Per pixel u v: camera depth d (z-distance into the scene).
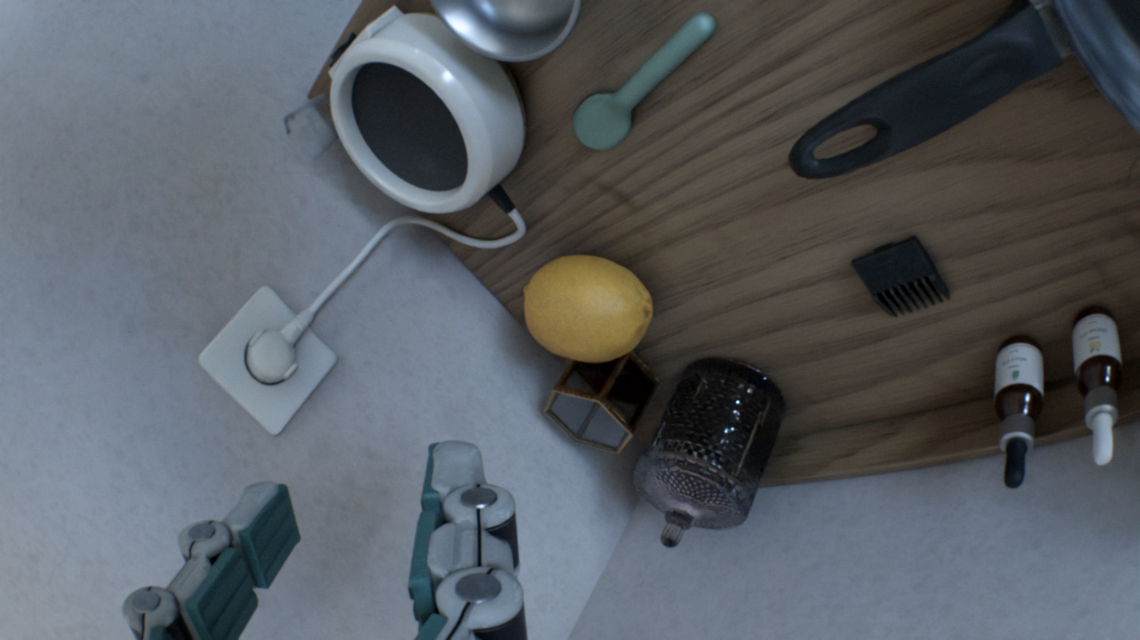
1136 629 0.184
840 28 0.270
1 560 0.233
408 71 0.359
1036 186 0.269
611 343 0.427
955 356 0.373
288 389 0.421
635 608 0.497
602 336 0.423
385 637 0.423
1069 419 0.312
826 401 0.463
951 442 0.380
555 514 0.549
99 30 0.361
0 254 0.287
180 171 0.405
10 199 0.297
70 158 0.340
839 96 0.297
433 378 0.510
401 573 0.447
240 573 0.122
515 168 0.439
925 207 0.315
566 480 0.566
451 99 0.344
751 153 0.347
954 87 0.219
